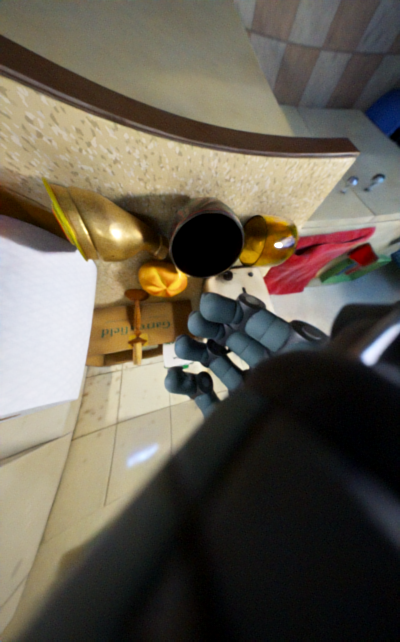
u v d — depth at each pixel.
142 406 0.495
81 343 0.219
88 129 0.163
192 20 0.393
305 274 0.704
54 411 0.427
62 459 0.419
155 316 0.429
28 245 0.210
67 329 0.204
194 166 0.191
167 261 0.309
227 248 0.268
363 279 0.976
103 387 0.501
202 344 0.100
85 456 0.439
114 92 0.172
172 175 0.194
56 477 0.407
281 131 0.306
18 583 0.361
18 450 0.398
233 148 0.188
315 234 0.508
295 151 0.209
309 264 0.628
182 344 0.091
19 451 0.398
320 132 0.713
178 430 0.486
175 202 0.218
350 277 0.830
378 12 0.745
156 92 0.264
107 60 0.259
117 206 0.192
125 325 0.406
